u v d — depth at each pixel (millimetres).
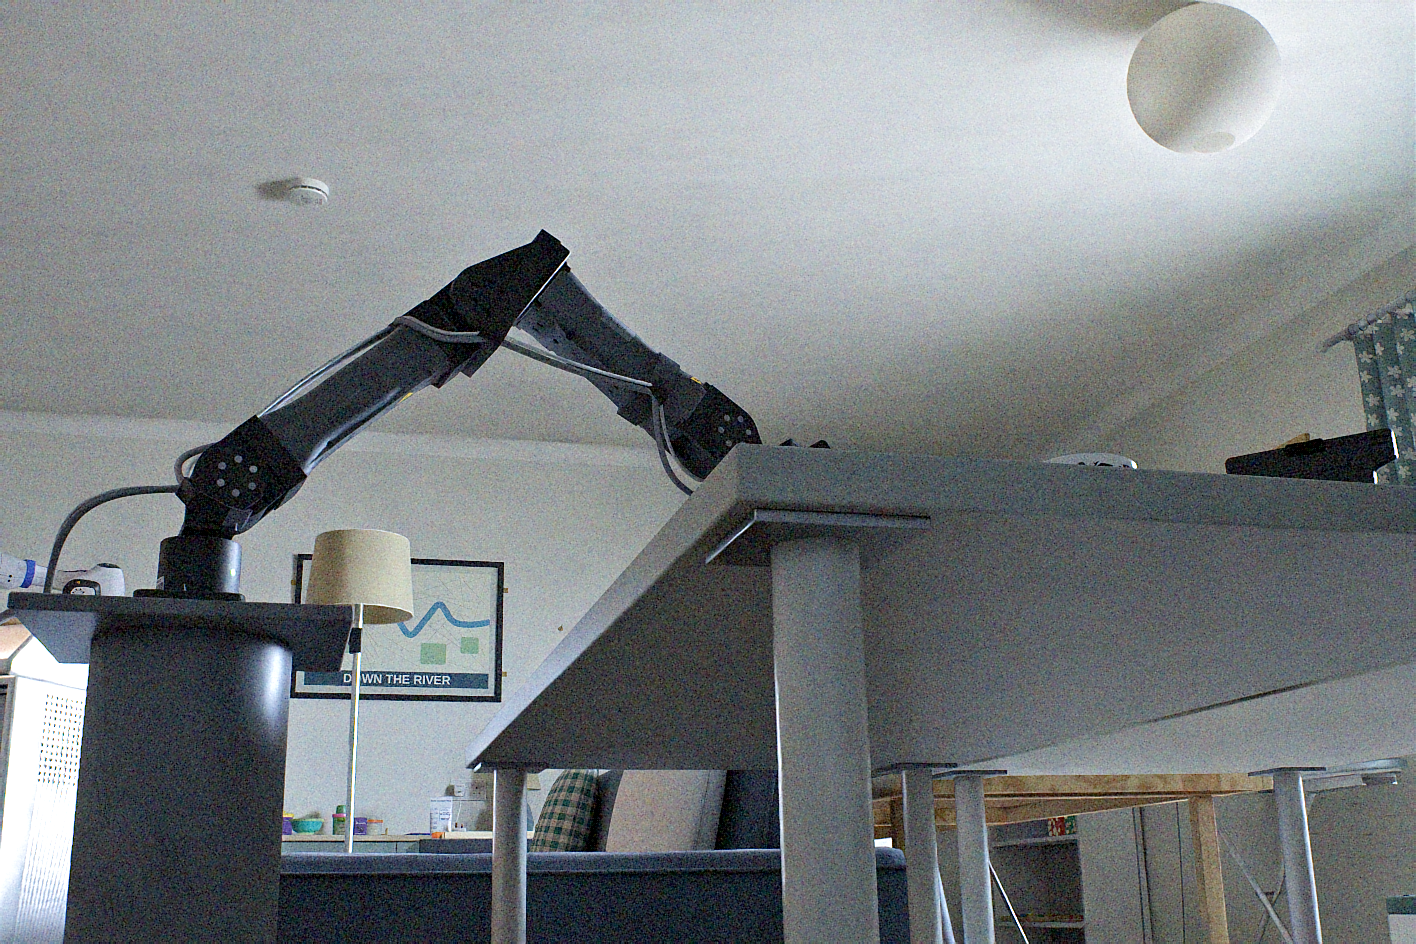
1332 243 4335
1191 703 1232
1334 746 1684
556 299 1217
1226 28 2957
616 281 4516
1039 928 6017
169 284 4450
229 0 3050
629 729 1313
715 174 3860
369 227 4113
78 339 4859
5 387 5288
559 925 1692
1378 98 3523
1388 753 1811
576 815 2988
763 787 1984
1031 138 3702
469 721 5697
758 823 1967
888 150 3752
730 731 1346
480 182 3872
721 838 2027
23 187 3817
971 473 594
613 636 849
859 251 4342
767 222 4143
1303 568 711
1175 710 1278
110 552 5527
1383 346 4092
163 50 3222
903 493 583
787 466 573
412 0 3074
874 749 1547
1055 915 5900
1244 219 4171
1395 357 4082
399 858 1681
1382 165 3859
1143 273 4532
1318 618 849
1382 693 1208
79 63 3258
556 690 1061
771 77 3404
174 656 956
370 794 5513
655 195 3969
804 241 4268
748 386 5470
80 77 3315
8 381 5229
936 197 4012
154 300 4564
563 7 3114
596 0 3093
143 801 925
